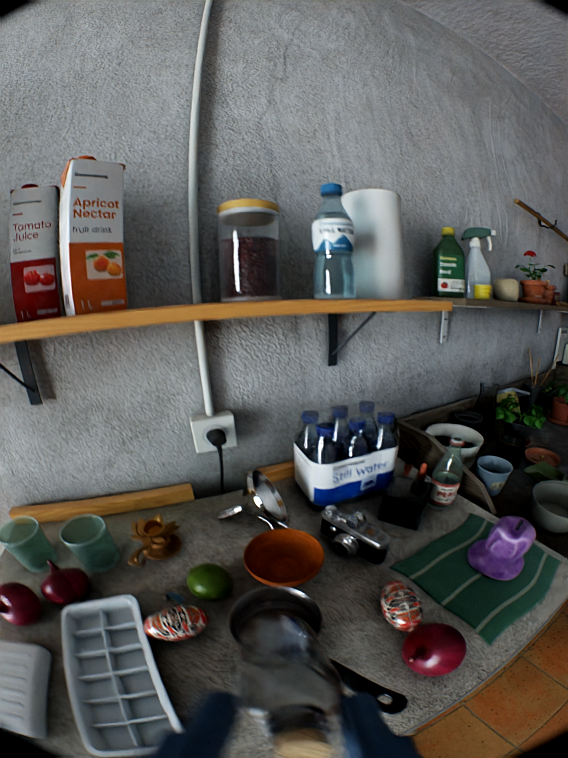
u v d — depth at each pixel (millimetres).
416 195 647
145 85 337
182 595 340
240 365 591
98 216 277
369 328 694
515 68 625
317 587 363
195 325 518
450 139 642
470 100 630
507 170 783
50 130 305
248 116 438
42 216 292
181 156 422
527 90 747
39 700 101
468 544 409
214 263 512
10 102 238
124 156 383
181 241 477
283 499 590
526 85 728
